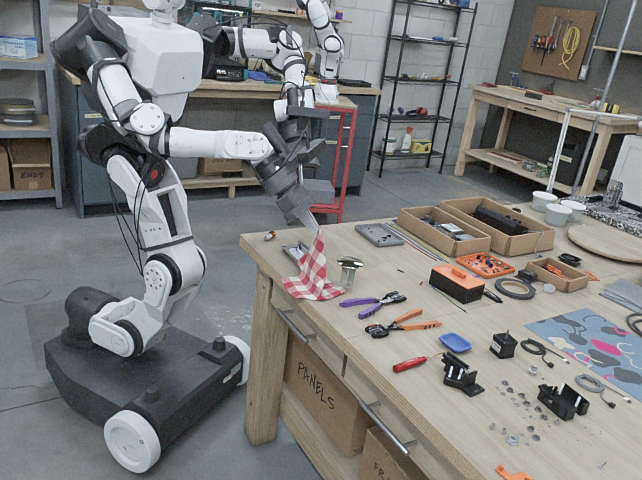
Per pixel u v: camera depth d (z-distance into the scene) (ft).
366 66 15.994
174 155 4.363
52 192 11.582
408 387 3.586
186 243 5.726
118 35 4.482
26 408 6.374
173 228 5.818
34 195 11.425
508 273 5.425
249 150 4.301
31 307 8.263
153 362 6.539
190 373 6.324
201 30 5.421
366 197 15.008
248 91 12.225
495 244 5.867
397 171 17.852
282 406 6.149
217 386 6.449
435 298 4.768
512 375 3.851
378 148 17.446
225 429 6.450
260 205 13.444
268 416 6.174
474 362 3.941
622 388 3.862
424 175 17.802
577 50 16.116
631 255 6.073
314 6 11.100
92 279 9.233
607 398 3.738
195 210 12.631
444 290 4.875
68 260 9.736
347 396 5.189
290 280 4.736
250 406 6.191
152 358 6.606
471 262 5.552
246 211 12.962
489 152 17.773
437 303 4.689
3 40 10.511
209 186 13.187
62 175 12.938
